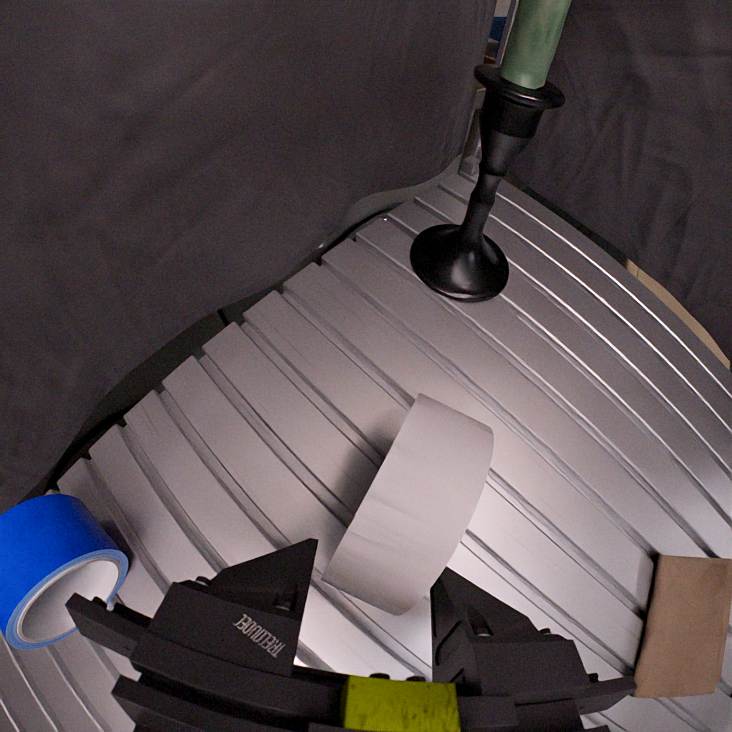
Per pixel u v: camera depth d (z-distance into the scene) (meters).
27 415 0.178
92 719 0.135
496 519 0.225
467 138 0.656
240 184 0.202
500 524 0.224
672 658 0.164
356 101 0.241
